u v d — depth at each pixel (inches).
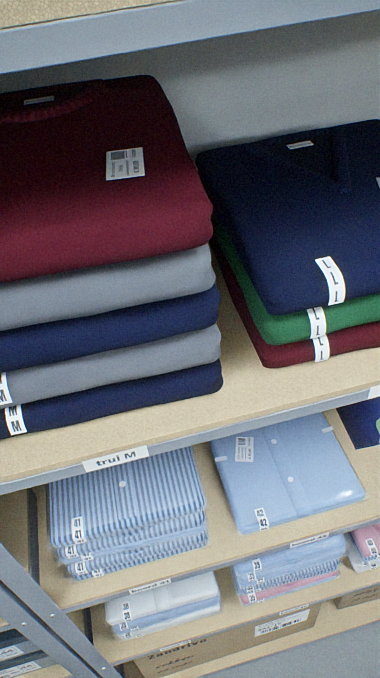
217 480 36.74
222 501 35.60
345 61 32.17
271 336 21.17
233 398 22.21
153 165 17.61
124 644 43.94
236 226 22.55
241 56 30.43
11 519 35.96
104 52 10.62
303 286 19.50
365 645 59.99
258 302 21.60
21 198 16.63
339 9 11.15
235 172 25.66
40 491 37.29
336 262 20.17
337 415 39.74
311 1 10.90
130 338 18.51
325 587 45.78
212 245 29.16
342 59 32.04
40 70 28.35
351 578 46.12
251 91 32.05
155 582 32.50
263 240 21.52
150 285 16.96
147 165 17.67
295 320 20.82
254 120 33.44
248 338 24.62
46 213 15.87
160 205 15.79
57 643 35.92
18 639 36.65
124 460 21.66
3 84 28.39
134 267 17.04
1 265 15.31
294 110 33.63
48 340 17.93
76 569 31.52
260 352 22.37
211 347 19.99
